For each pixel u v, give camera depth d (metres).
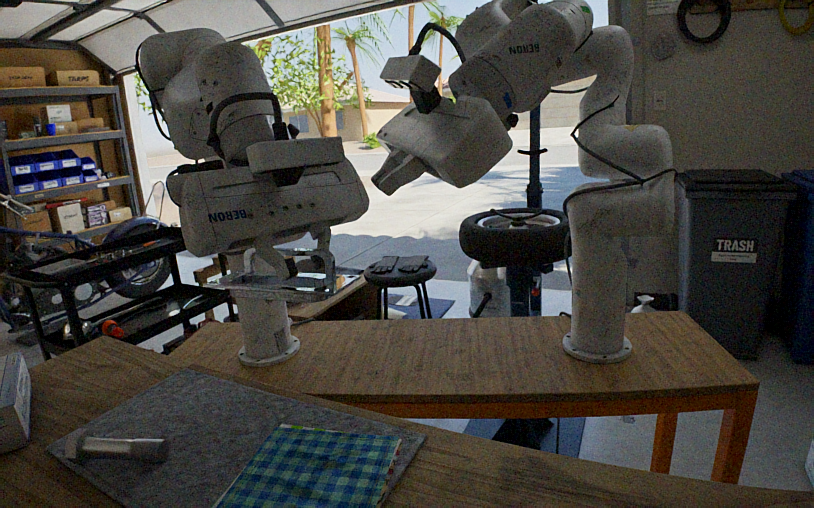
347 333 0.979
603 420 1.809
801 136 2.224
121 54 4.228
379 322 1.022
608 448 1.644
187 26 3.679
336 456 0.500
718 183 1.979
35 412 0.614
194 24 3.640
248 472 0.480
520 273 1.560
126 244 2.138
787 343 2.099
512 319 0.983
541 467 0.468
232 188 0.427
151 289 3.804
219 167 0.441
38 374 0.732
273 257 0.431
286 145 0.399
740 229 1.953
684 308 2.202
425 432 0.544
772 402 1.749
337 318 2.761
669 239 2.673
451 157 0.380
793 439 1.512
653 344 0.820
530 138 1.781
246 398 0.636
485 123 0.386
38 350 2.819
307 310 2.076
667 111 2.514
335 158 0.433
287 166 0.399
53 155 3.894
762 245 1.928
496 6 0.531
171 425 0.578
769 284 1.961
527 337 0.896
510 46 0.448
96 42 4.096
